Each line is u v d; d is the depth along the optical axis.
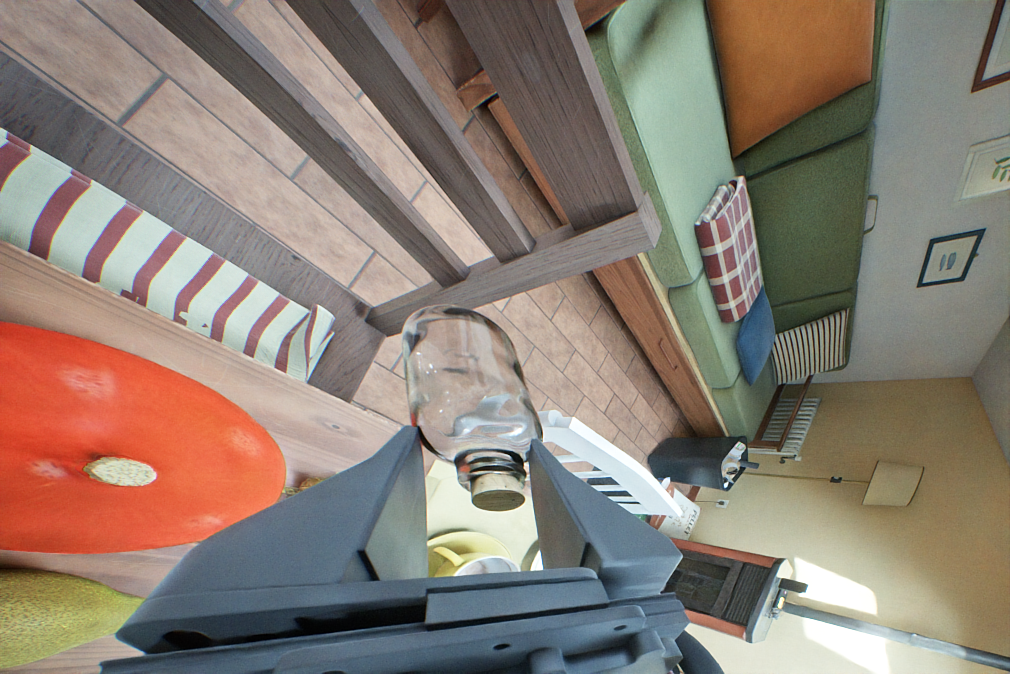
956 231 1.440
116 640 0.260
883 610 1.906
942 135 1.186
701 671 0.076
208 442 0.197
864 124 1.115
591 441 0.437
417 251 0.390
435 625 0.051
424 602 0.054
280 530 0.056
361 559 0.060
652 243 0.325
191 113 0.585
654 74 0.813
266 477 0.232
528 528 0.548
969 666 1.683
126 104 0.540
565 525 0.089
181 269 0.381
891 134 1.215
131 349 0.228
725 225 1.090
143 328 0.229
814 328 1.807
